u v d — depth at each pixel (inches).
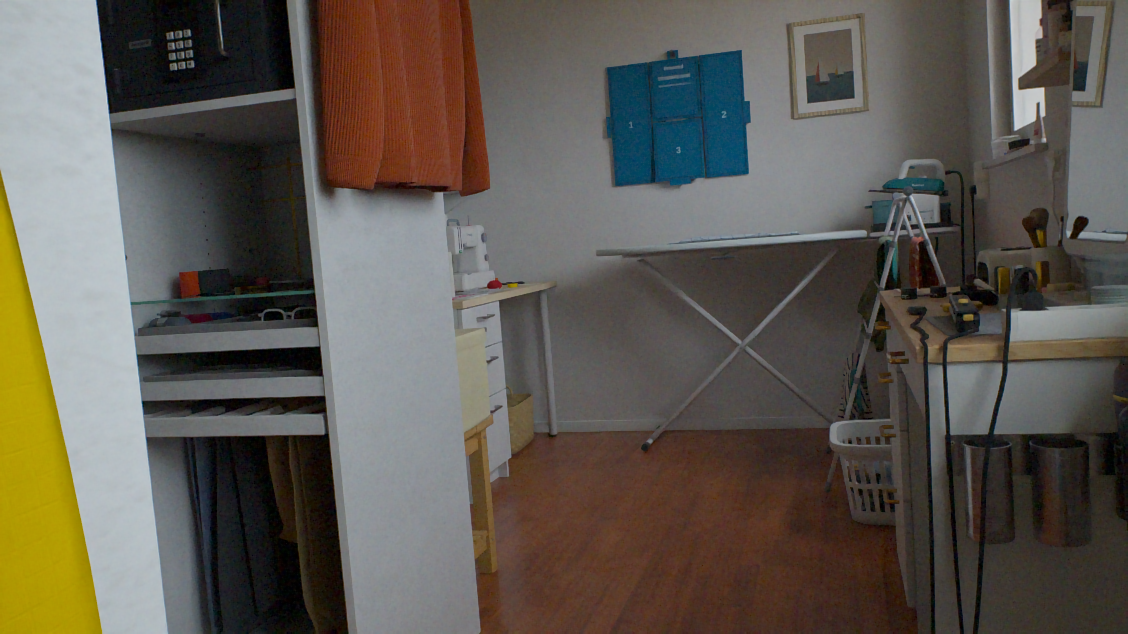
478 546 104.28
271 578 81.47
